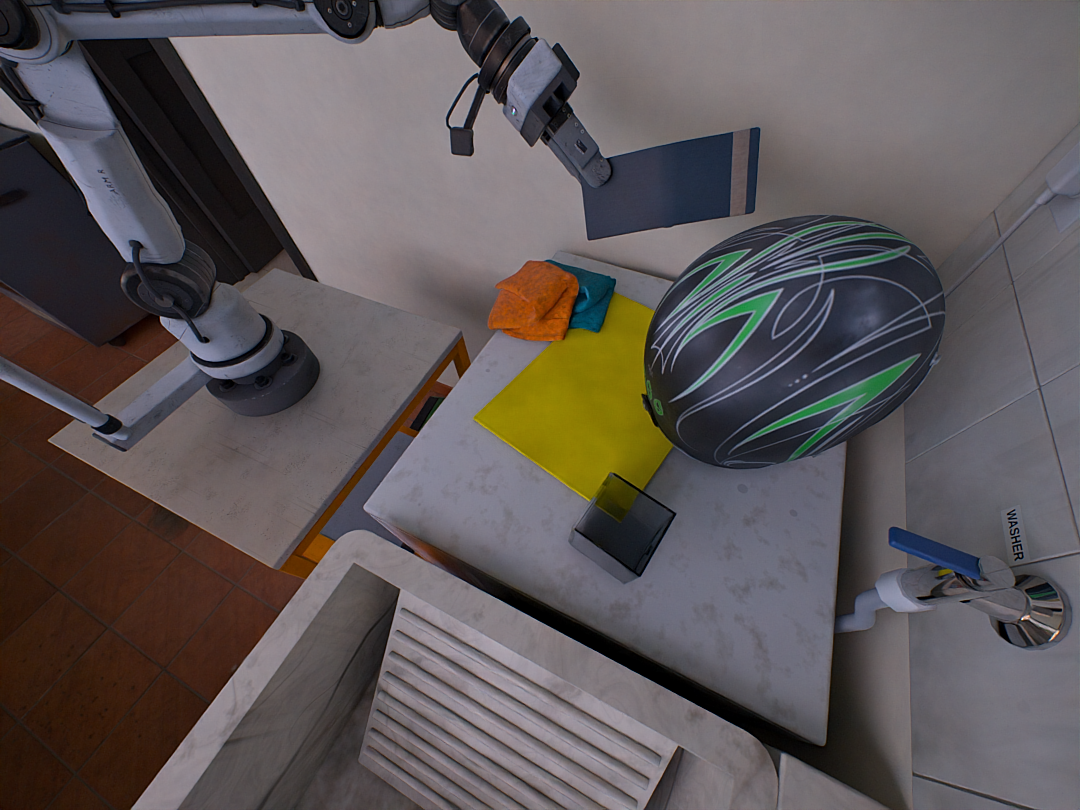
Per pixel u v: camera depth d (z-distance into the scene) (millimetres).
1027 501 310
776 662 389
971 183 482
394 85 700
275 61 766
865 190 531
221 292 526
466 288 1050
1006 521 318
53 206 1457
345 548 425
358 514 1023
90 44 1326
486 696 427
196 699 1073
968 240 513
